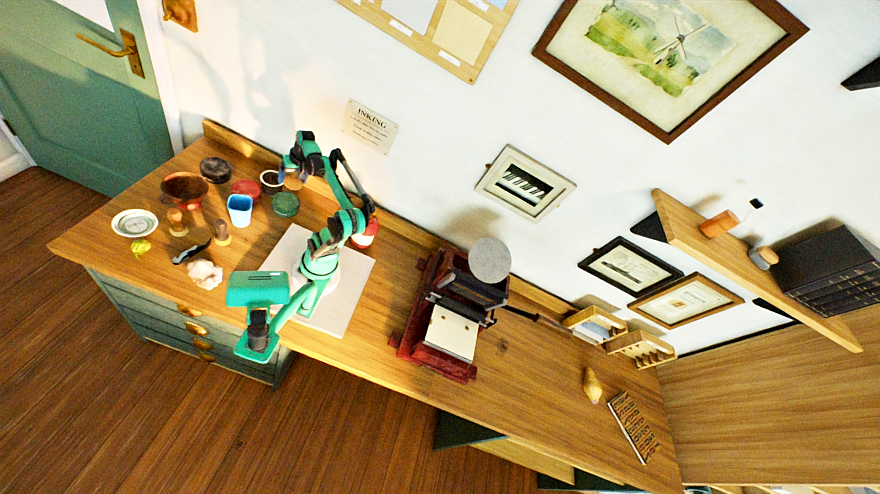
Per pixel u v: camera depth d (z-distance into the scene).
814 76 0.698
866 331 1.042
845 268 0.829
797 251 0.937
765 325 1.277
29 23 1.054
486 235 1.271
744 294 1.187
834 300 0.905
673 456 1.303
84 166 1.560
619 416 1.267
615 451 1.199
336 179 0.797
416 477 1.612
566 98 0.844
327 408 1.611
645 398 1.414
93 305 1.444
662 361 1.403
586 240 1.173
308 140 0.843
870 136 0.753
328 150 1.147
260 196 1.126
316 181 1.221
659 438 1.324
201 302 0.891
